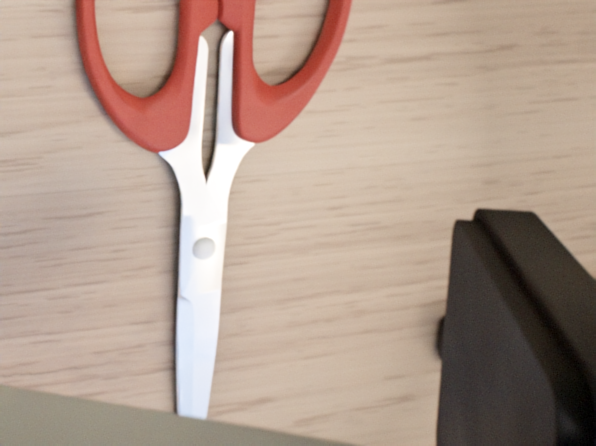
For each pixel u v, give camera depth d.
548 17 0.201
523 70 0.205
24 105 0.181
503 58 0.202
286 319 0.221
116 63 0.181
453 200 0.217
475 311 0.070
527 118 0.211
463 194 0.217
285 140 0.199
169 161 0.188
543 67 0.206
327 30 0.184
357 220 0.213
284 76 0.192
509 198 0.221
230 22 0.177
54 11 0.174
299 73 0.188
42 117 0.183
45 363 0.210
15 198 0.189
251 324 0.219
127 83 0.184
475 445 0.068
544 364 0.051
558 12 0.201
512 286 0.063
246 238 0.208
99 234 0.198
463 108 0.206
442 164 0.211
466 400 0.072
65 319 0.206
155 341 0.214
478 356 0.068
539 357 0.052
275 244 0.210
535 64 0.205
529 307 0.059
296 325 0.223
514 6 0.197
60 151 0.187
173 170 0.195
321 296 0.220
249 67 0.181
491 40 0.200
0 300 0.199
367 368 0.235
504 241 0.069
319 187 0.206
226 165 0.193
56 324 0.206
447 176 0.213
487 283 0.066
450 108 0.205
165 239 0.203
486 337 0.065
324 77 0.187
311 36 0.189
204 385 0.217
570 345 0.051
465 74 0.202
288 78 0.192
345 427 0.242
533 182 0.220
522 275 0.062
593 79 0.211
